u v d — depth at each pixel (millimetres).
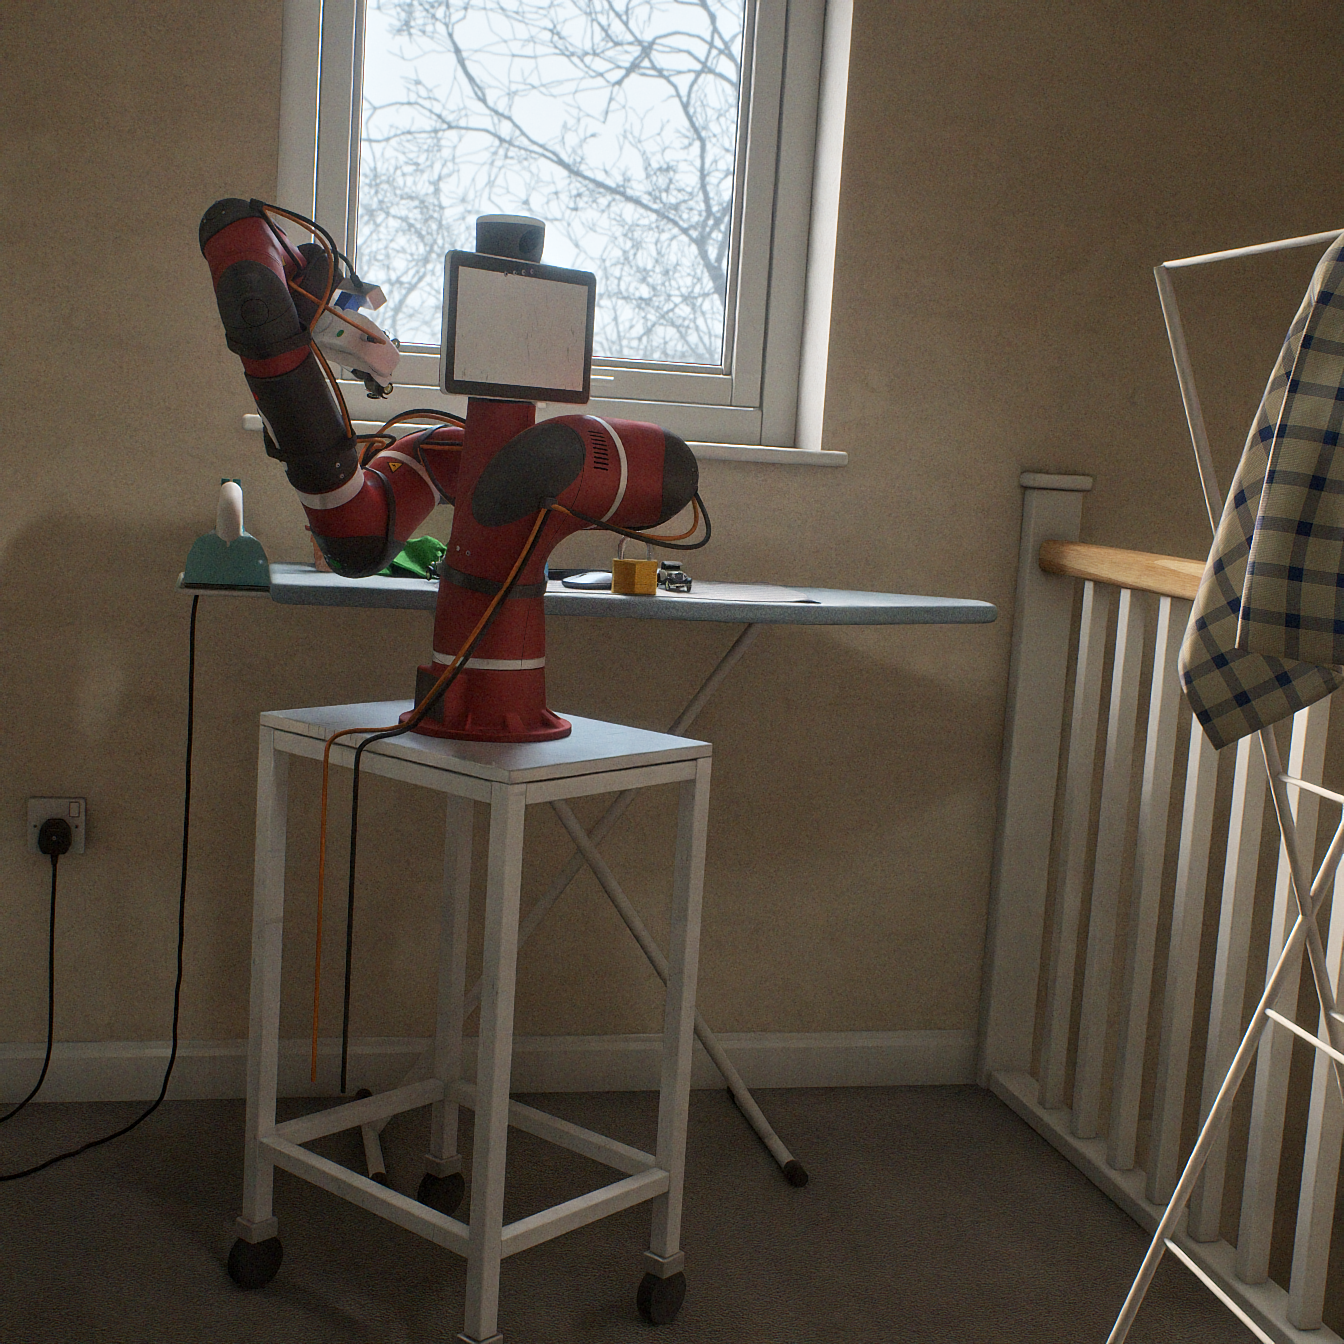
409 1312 2315
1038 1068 3332
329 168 2994
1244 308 3215
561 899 3089
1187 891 2651
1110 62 3098
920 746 3194
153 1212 2555
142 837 2921
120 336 2809
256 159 2817
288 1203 2612
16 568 2822
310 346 2440
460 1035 2566
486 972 2025
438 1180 2573
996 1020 3250
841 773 3169
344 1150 2813
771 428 3211
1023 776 3196
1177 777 3313
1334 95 3197
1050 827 3221
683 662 3078
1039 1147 3006
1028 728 3186
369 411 3054
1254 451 1413
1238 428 3244
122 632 2870
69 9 2729
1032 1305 2442
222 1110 2942
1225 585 1426
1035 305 3129
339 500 2363
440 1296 2363
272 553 2904
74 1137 2797
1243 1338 2387
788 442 3221
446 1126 2568
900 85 3024
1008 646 3205
